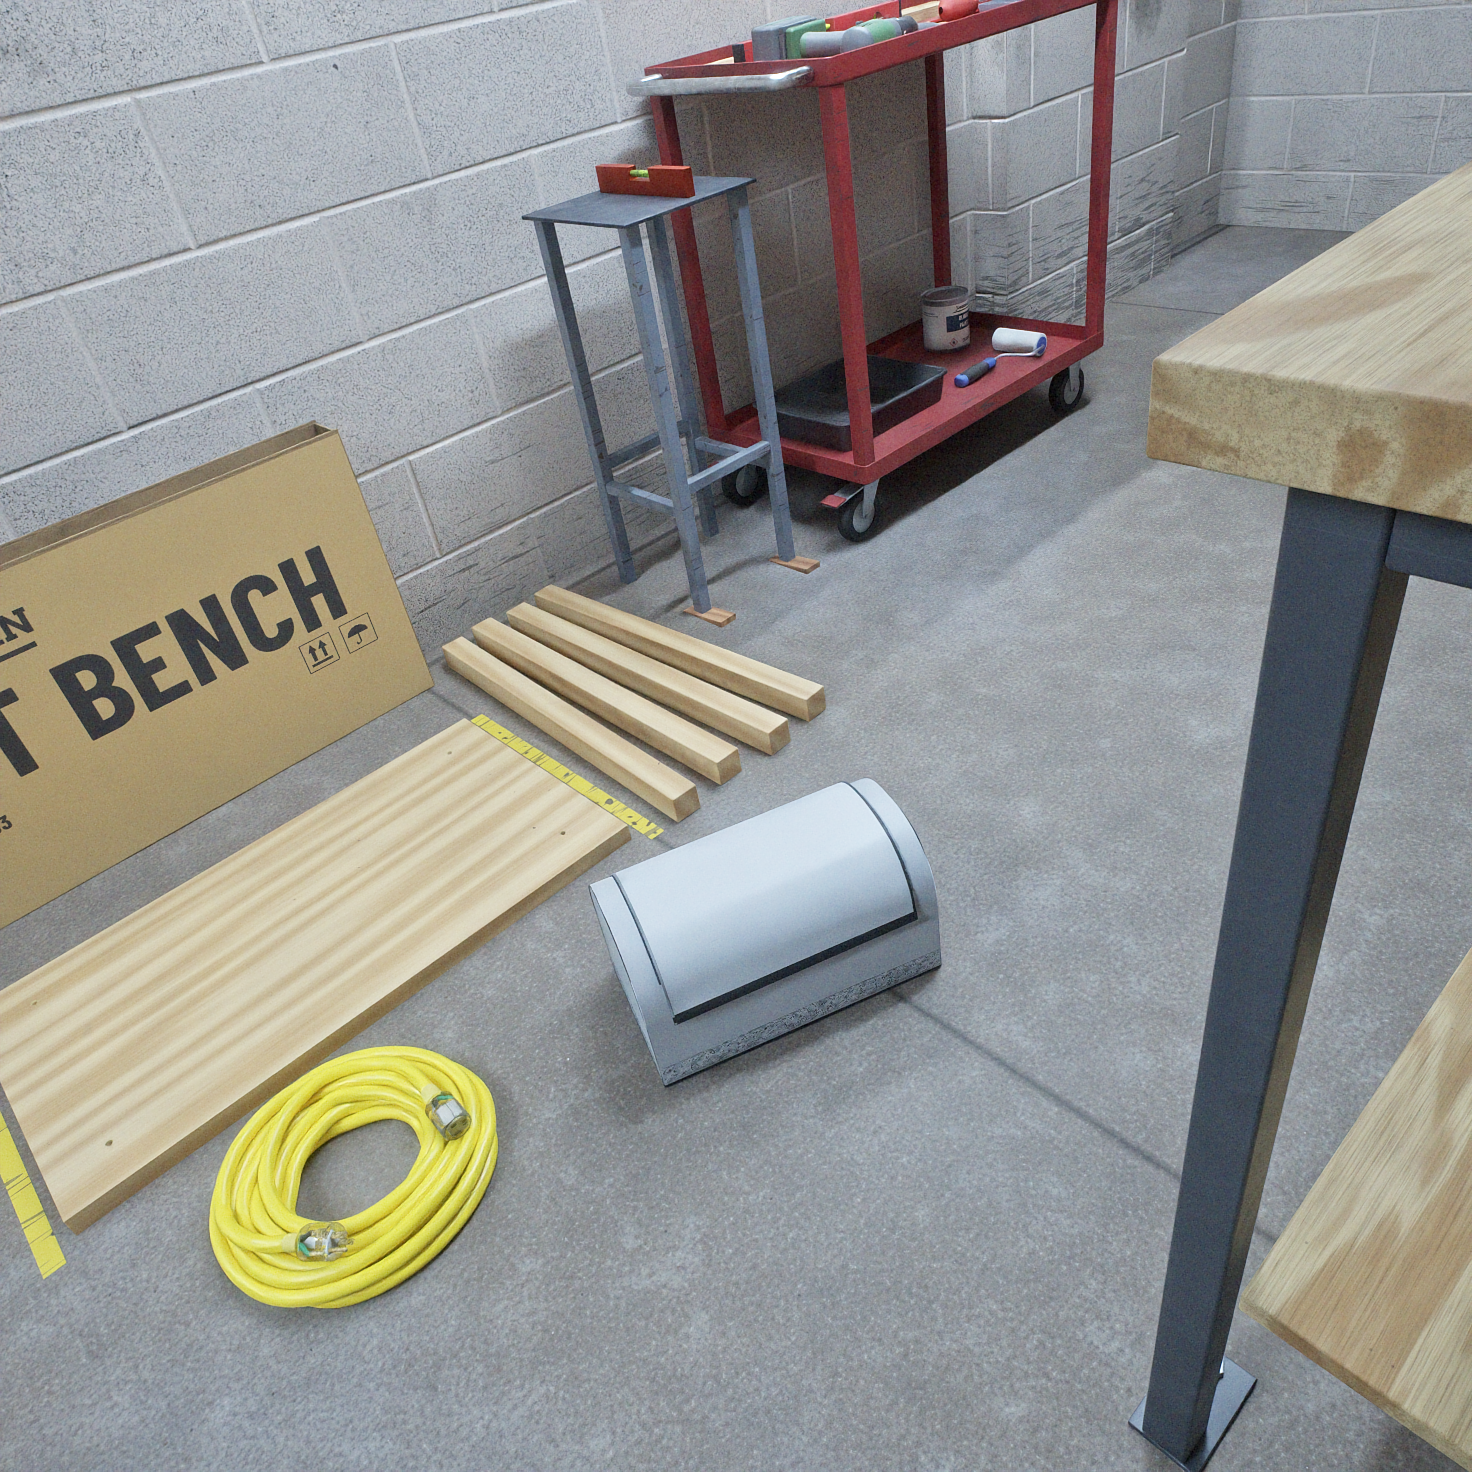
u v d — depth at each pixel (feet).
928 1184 3.651
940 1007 4.213
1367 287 1.363
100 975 4.931
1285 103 10.811
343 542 5.942
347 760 6.165
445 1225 3.717
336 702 6.248
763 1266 3.515
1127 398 8.520
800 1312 3.383
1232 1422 2.979
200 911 5.178
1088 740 5.337
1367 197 10.707
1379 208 10.680
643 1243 3.637
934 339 8.527
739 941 3.915
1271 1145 2.150
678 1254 3.589
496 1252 3.690
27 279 4.922
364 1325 3.558
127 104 4.947
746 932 3.922
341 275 5.849
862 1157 3.765
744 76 5.661
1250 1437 2.945
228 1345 3.573
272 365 5.760
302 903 5.114
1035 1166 3.645
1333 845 1.640
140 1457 3.336
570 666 6.323
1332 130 10.637
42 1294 3.819
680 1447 3.134
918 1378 3.184
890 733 5.616
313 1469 3.235
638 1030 4.344
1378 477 1.167
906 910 4.100
